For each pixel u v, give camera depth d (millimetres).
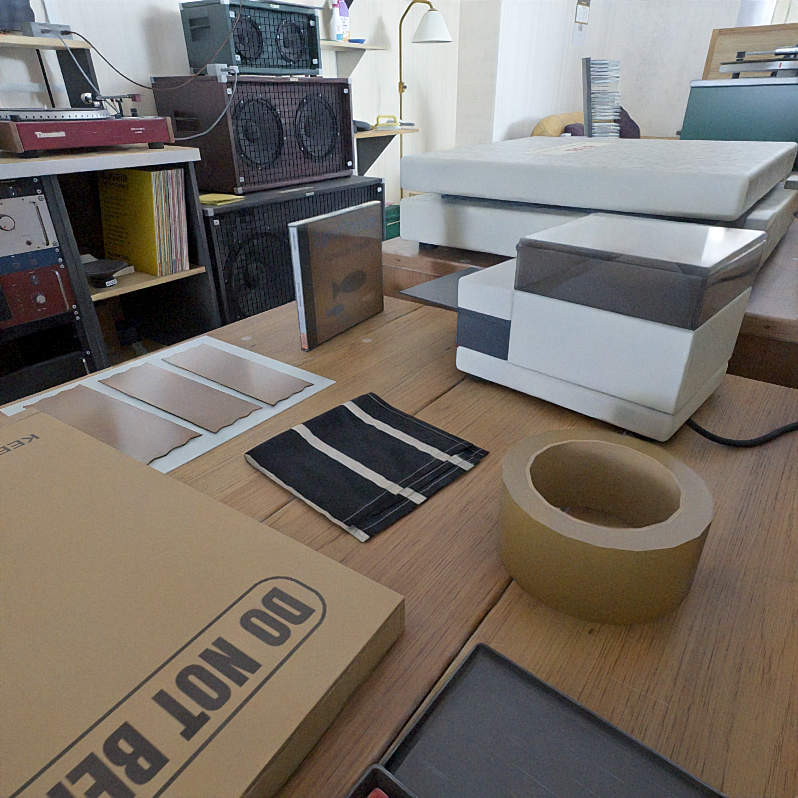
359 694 246
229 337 608
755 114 1311
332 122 2530
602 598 270
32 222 1496
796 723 235
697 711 239
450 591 296
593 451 336
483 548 323
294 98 2279
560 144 842
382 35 3716
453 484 376
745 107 1316
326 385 504
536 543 277
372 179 2589
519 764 218
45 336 1937
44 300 1555
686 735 230
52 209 1517
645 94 6158
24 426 404
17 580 277
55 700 222
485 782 212
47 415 417
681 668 256
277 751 204
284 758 209
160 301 2203
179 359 552
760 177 572
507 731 229
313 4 3226
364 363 546
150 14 2226
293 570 279
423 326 631
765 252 608
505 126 4602
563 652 264
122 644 244
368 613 256
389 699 244
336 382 511
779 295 586
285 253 2288
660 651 264
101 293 1688
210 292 1979
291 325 638
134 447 415
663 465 311
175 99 2166
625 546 256
